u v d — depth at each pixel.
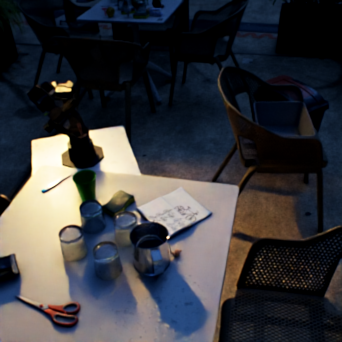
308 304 1.530
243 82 2.476
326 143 3.145
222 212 1.506
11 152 3.245
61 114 1.446
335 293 2.097
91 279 1.295
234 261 2.289
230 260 2.296
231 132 3.327
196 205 1.526
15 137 3.417
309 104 2.680
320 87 3.867
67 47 2.909
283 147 2.091
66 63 4.593
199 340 1.118
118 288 1.263
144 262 1.266
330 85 3.890
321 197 2.293
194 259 1.339
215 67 4.328
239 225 2.505
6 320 1.193
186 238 1.413
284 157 2.140
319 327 1.465
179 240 1.408
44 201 1.600
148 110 3.672
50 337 1.145
